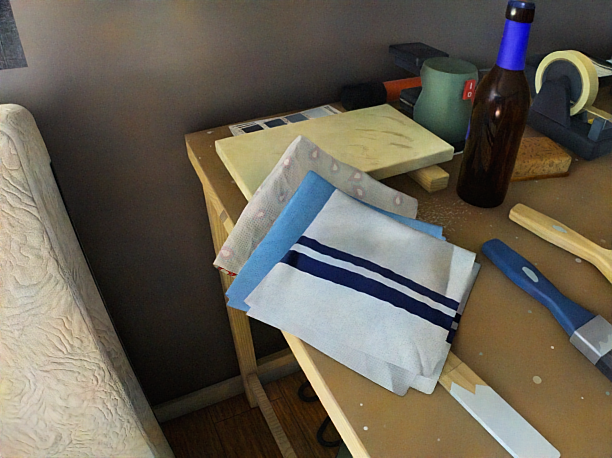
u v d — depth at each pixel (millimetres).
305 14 638
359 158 505
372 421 295
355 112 606
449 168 560
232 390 1088
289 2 616
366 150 520
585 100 571
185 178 709
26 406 518
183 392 1030
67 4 486
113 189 661
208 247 812
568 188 525
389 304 364
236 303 388
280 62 667
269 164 496
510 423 283
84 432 576
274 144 534
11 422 516
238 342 903
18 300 466
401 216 457
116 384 582
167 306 849
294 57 672
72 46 519
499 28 818
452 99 554
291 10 625
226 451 989
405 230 435
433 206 495
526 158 524
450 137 582
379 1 676
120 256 736
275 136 550
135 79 583
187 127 661
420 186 527
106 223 688
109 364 564
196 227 775
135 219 709
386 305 363
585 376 313
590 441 270
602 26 957
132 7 526
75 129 582
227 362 1036
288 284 387
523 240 446
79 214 657
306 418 1060
